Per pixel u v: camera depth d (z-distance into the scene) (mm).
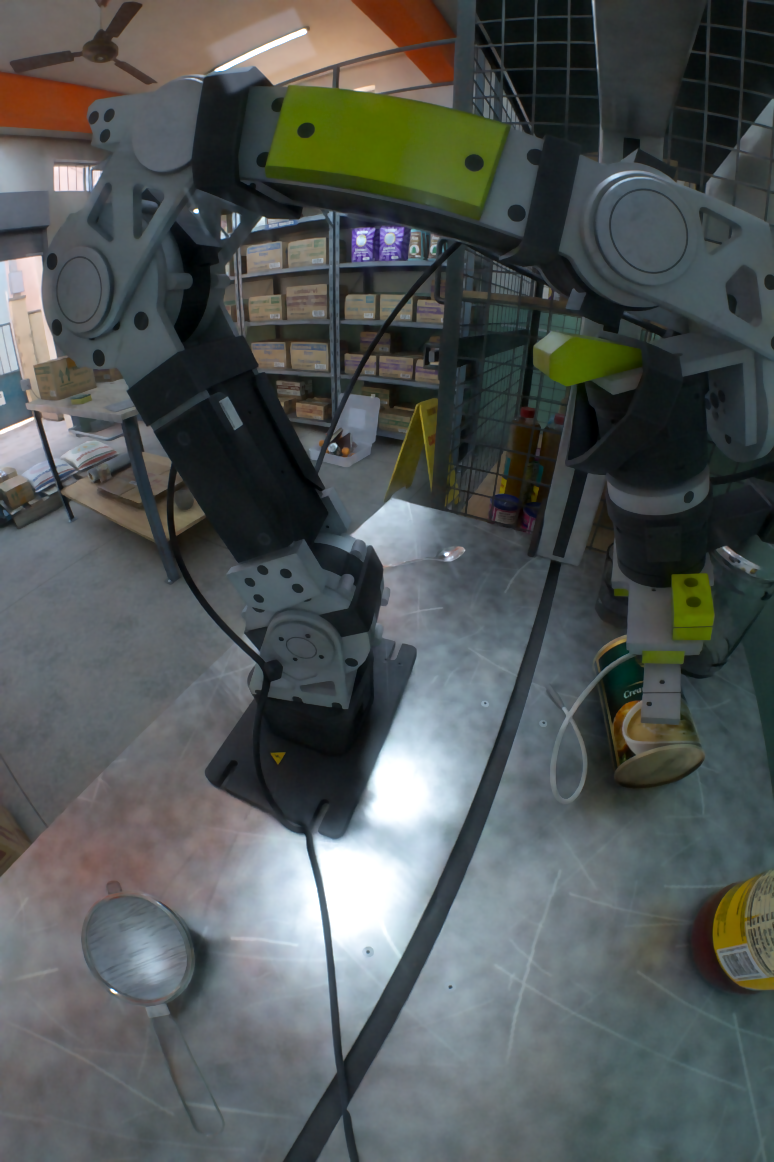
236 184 108
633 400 141
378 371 2901
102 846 214
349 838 256
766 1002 107
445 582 524
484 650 426
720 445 186
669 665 183
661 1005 130
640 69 150
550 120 712
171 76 1617
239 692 364
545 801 281
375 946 188
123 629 1391
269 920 197
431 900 230
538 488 928
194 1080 93
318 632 226
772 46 205
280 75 1935
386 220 161
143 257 123
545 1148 68
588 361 152
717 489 736
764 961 101
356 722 328
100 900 151
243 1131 73
